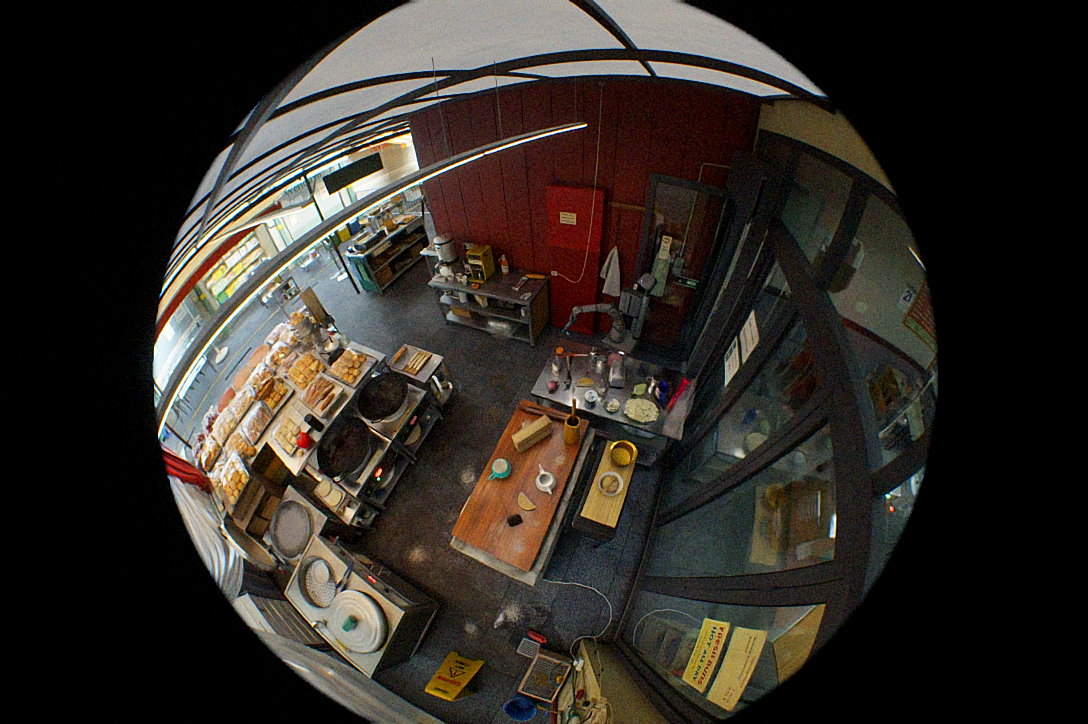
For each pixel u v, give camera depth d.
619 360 2.243
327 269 5.818
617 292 3.020
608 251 2.871
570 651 1.577
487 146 0.773
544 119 2.016
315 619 1.129
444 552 2.179
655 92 1.514
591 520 1.568
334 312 4.552
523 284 3.278
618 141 1.969
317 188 6.032
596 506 1.603
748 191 1.252
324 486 2.125
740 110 1.320
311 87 0.358
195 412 3.127
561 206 2.548
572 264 3.030
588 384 2.254
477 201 2.961
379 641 1.089
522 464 1.877
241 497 1.566
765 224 1.196
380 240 4.277
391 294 4.712
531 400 3.179
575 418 1.830
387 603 1.318
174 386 0.186
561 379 2.325
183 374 0.205
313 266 6.115
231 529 1.119
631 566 2.054
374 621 1.164
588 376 2.331
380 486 2.438
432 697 1.270
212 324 0.253
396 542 2.212
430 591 1.946
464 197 2.971
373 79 0.571
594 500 1.628
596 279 3.058
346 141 2.295
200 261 2.191
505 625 1.782
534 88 1.795
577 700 0.906
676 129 1.693
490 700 1.311
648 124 1.755
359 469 2.137
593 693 0.808
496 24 0.393
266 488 1.835
